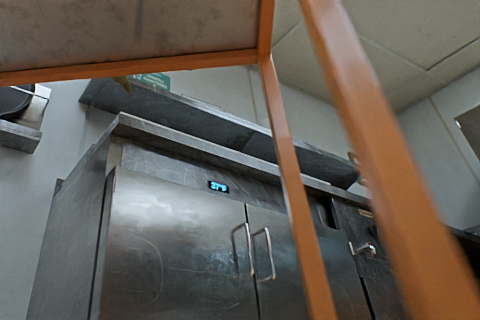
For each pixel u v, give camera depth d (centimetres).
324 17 41.5
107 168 113.3
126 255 94.3
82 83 216.4
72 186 142.7
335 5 42.5
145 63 94.7
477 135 237.6
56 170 177.8
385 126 31.6
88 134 198.2
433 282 23.9
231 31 88.9
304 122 304.8
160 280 94.8
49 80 98.9
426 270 24.4
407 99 333.6
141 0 42.6
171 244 102.1
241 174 139.4
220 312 97.5
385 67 305.6
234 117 214.1
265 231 115.9
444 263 24.5
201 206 114.2
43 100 195.4
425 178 309.3
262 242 117.5
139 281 92.1
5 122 164.9
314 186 145.8
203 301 97.0
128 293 89.2
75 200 131.9
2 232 151.3
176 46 92.8
